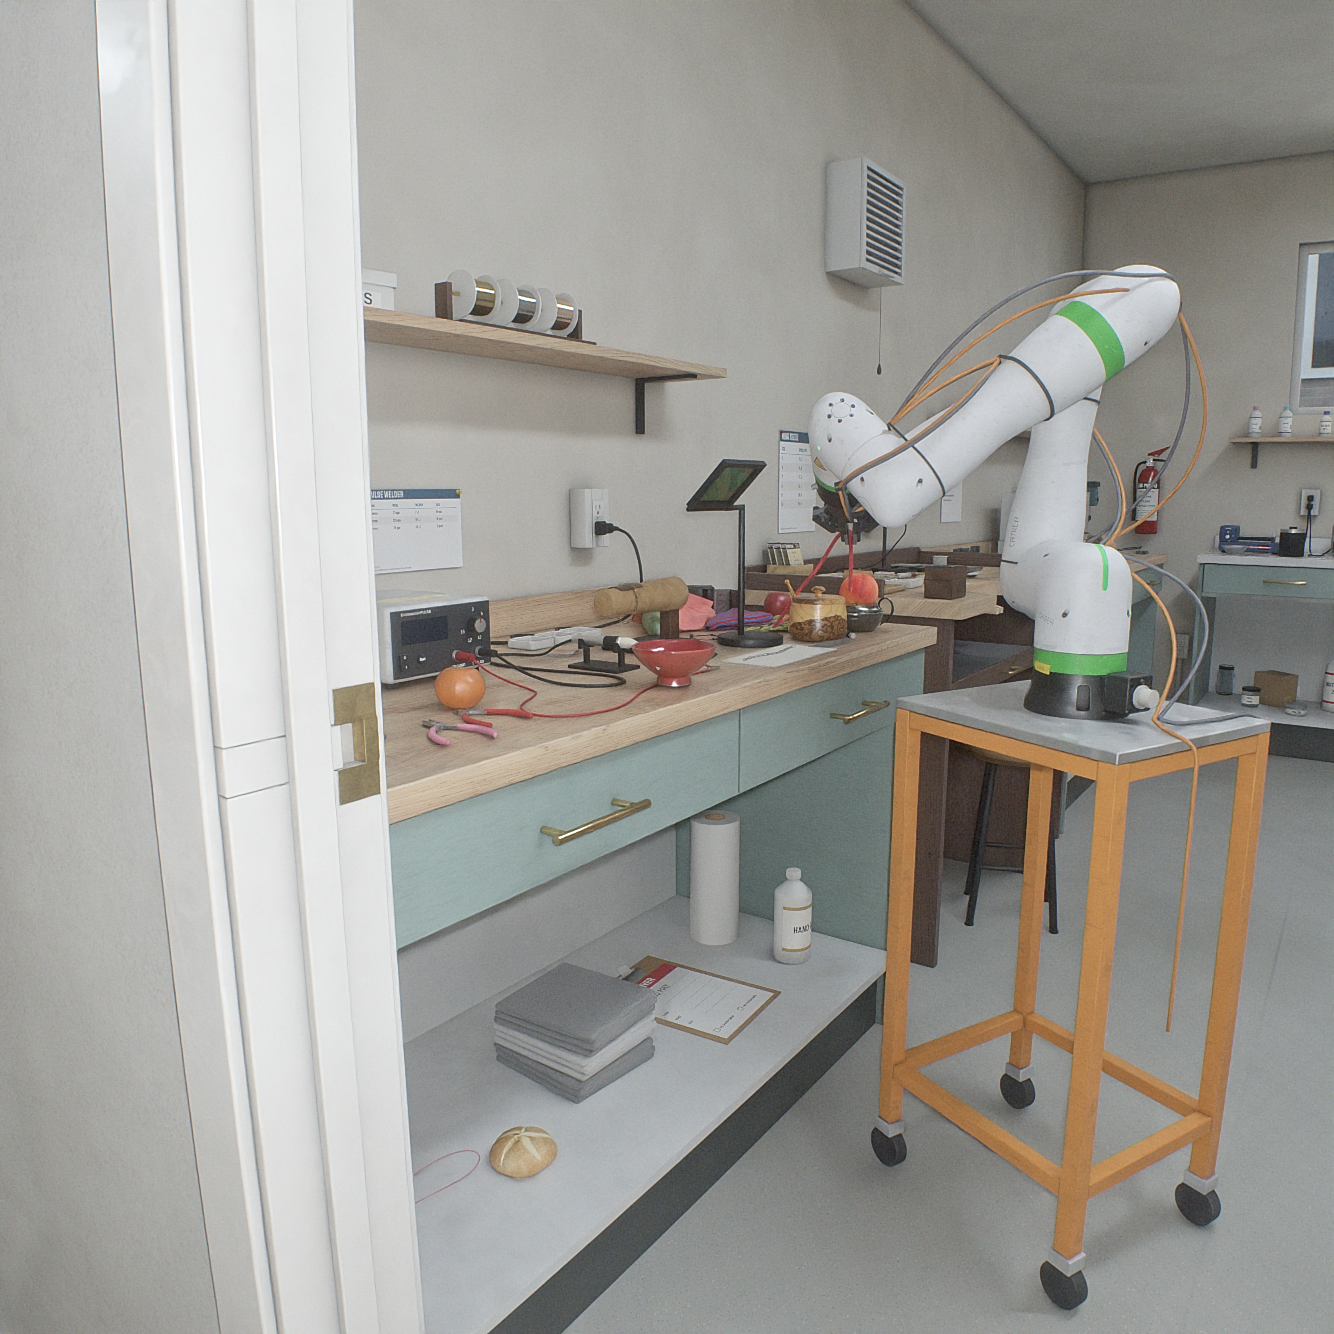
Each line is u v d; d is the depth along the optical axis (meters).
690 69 2.256
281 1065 0.673
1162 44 3.393
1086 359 1.380
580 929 2.222
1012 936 2.672
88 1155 0.858
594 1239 1.434
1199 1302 1.419
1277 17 3.148
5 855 0.863
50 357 0.682
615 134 2.071
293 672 0.643
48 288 0.671
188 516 0.593
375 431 1.661
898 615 2.419
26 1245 1.011
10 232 0.695
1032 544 1.618
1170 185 4.818
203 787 0.618
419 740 1.122
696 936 2.252
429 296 1.722
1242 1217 1.591
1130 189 4.926
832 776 2.214
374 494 1.667
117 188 0.581
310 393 0.632
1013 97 3.919
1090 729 1.397
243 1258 0.686
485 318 1.710
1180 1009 2.270
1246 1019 2.217
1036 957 1.858
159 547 0.606
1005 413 1.406
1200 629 4.593
